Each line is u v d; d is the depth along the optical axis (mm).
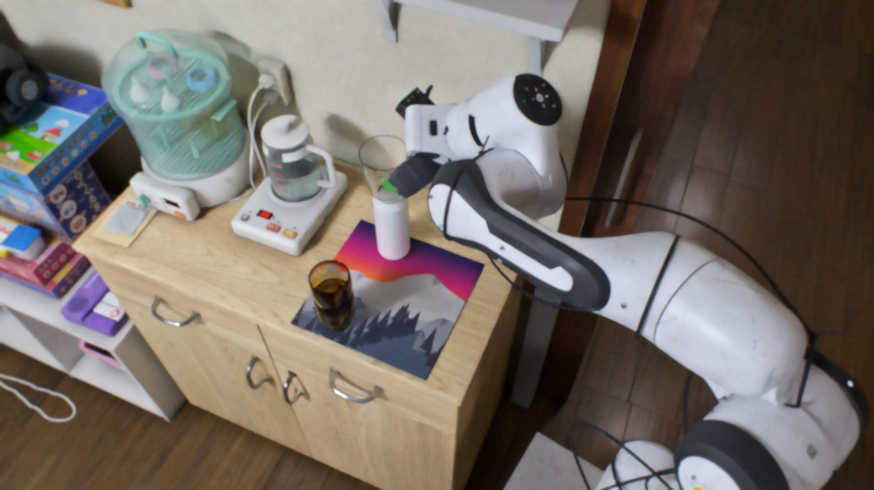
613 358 2142
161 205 1377
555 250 671
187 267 1321
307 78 1357
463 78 1190
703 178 2636
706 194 2584
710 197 2574
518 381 1872
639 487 872
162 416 1979
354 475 1839
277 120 1293
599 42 1026
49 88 1521
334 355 1246
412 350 1208
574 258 660
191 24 1377
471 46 1130
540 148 769
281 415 1688
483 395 1536
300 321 1243
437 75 1210
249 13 1285
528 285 1588
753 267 2370
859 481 1906
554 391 2027
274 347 1343
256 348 1391
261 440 1965
